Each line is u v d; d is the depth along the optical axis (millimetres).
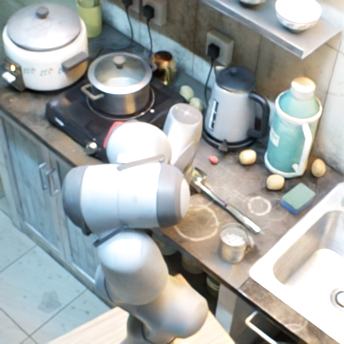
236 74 1956
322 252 2070
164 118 2068
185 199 1128
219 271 1780
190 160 1533
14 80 2084
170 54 2182
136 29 2318
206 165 2017
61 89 2161
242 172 2015
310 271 2020
